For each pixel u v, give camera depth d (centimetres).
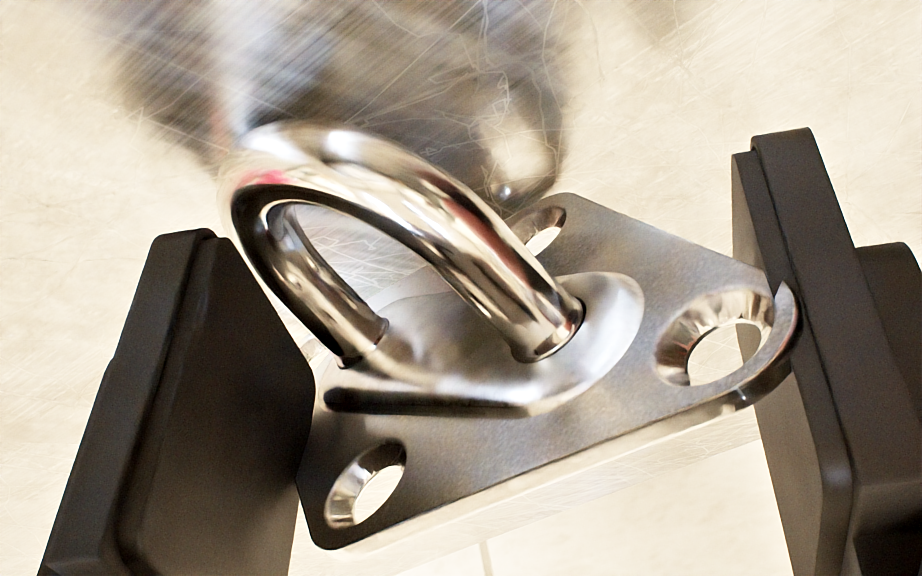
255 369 10.2
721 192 12.7
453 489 8.6
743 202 8.6
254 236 10.2
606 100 10.5
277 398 10.7
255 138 9.0
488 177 11.4
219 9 8.4
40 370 13.8
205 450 8.8
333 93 9.6
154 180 10.4
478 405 9.1
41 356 13.4
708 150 11.8
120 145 9.8
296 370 11.4
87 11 8.2
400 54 9.3
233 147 9.4
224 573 8.9
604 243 10.1
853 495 6.6
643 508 32.2
